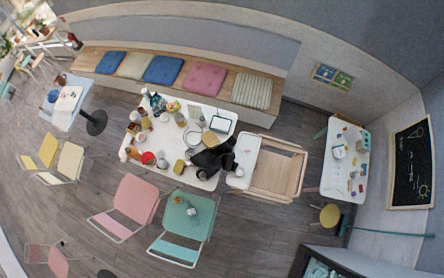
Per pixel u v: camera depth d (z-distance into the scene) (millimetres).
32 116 2240
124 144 1286
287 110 2177
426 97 907
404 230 865
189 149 1273
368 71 1236
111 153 2026
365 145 1491
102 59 1890
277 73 1761
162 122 1336
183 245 1721
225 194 1890
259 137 1263
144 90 1258
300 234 1736
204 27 1431
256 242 1728
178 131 1313
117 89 2306
